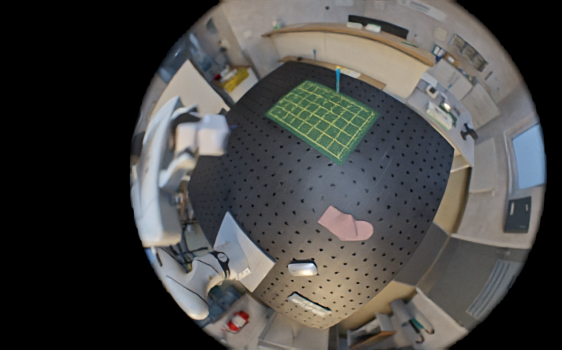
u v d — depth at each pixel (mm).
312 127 445
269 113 465
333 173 410
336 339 406
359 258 347
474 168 1143
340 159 418
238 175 404
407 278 999
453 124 635
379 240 361
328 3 444
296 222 373
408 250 349
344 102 475
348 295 306
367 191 400
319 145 428
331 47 619
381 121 459
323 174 409
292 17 483
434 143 445
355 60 661
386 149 431
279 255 343
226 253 246
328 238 374
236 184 396
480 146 1078
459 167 729
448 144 448
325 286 317
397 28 343
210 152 73
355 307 286
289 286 310
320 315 261
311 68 547
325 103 473
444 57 815
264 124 454
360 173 411
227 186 392
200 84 329
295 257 344
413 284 963
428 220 379
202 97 430
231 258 248
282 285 309
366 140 438
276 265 332
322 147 427
